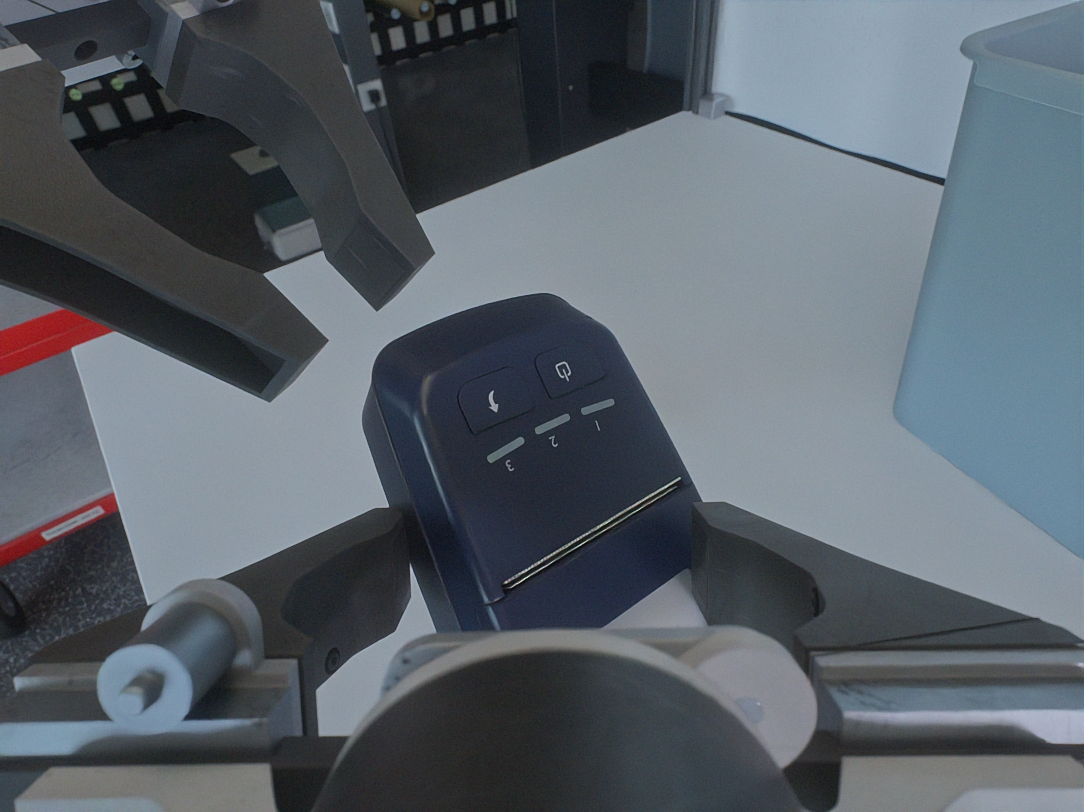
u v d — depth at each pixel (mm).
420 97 3394
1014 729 88
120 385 636
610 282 693
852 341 592
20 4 146
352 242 176
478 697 63
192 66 165
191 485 532
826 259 690
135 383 636
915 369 477
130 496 529
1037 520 436
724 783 55
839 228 732
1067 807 81
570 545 171
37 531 1212
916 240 701
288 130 179
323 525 491
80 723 90
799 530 453
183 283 135
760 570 145
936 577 419
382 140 2356
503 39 4034
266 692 96
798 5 845
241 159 2128
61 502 1243
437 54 3923
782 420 529
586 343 180
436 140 2957
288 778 88
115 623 113
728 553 153
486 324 176
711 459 506
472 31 3969
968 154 381
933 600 115
